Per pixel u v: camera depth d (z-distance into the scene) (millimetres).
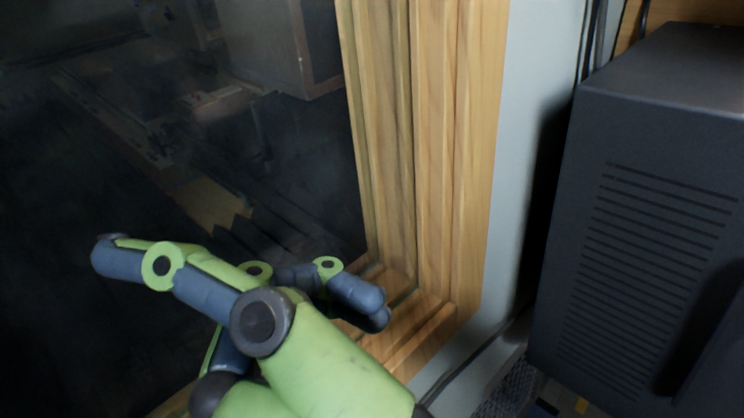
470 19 258
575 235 385
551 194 534
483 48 278
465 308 434
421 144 314
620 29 470
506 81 344
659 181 310
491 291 513
